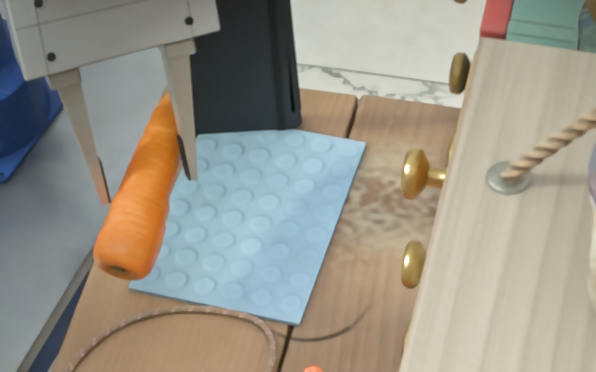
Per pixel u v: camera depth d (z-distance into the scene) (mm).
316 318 1055
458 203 477
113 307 1062
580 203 477
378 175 1130
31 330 1160
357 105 1185
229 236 1092
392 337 1045
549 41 825
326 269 1079
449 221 473
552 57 517
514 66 514
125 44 930
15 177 1252
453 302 454
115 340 1046
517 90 507
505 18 855
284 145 1142
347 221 1104
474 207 476
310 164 1131
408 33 2350
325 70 2304
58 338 1199
